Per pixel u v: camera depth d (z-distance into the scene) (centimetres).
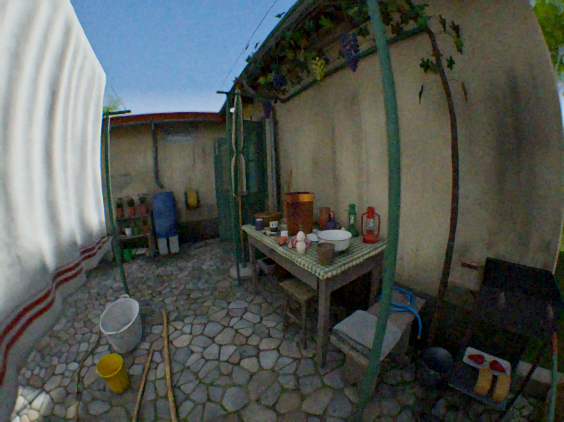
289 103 237.3
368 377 66.4
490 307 48.6
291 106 234.3
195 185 413.3
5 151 13.0
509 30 35.0
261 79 193.0
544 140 36.3
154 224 370.9
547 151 35.6
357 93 147.5
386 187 137.5
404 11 72.2
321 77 109.6
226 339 148.3
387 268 59.3
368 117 142.6
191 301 201.3
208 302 201.9
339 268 105.5
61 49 28.6
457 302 90.1
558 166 30.1
